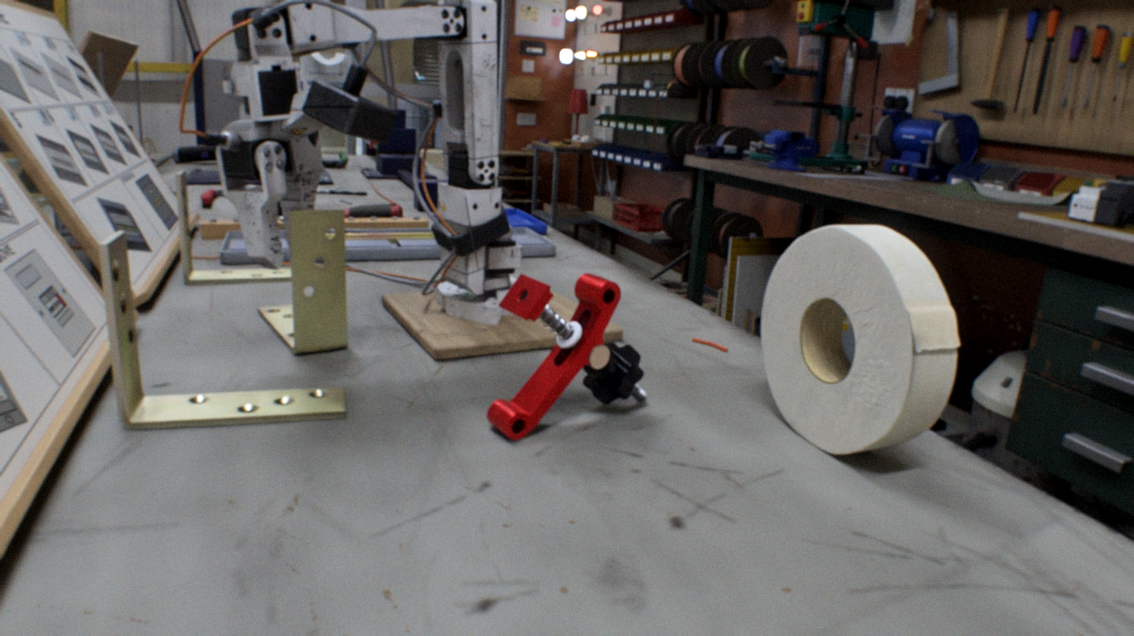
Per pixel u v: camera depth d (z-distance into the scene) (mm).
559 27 5514
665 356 604
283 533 333
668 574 322
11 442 344
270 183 487
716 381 555
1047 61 2077
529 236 1048
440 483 387
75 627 261
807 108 3214
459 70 599
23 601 271
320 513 351
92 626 263
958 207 1684
